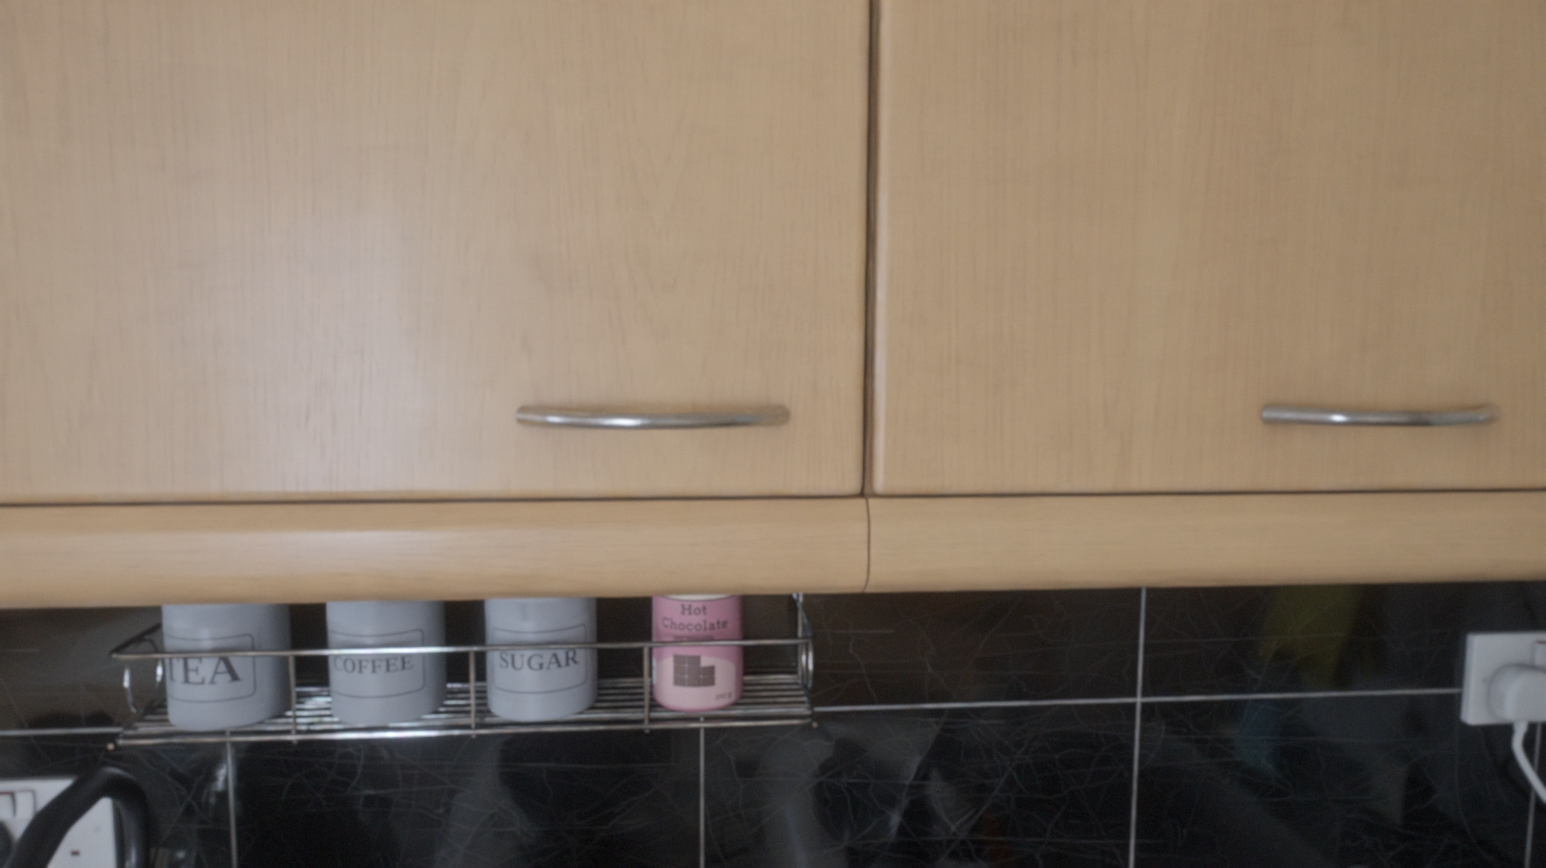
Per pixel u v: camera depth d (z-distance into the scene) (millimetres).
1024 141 532
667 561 534
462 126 505
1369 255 556
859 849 900
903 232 531
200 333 504
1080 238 540
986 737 900
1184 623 906
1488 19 548
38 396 500
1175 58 534
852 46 518
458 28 500
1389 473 570
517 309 517
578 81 508
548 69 506
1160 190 541
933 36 522
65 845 827
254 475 514
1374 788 941
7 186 489
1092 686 904
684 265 522
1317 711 927
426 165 505
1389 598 922
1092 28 529
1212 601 906
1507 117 554
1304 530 565
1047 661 898
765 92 517
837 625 877
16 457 502
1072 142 534
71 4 483
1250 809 931
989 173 532
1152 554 558
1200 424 557
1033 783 909
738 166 519
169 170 495
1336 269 555
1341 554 568
